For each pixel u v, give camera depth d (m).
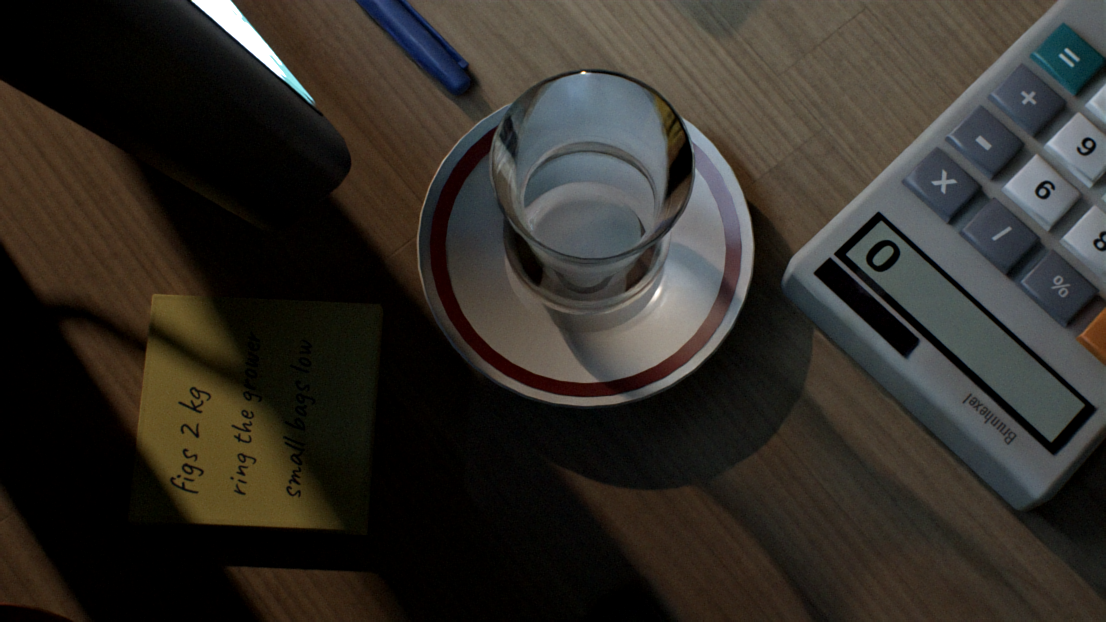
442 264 0.576
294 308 0.576
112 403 0.576
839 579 0.564
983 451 0.552
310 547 0.564
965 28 0.618
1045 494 0.546
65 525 0.565
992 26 0.618
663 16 0.617
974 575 0.565
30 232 0.592
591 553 0.565
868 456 0.575
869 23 0.618
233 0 0.616
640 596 0.551
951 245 0.575
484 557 0.564
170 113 0.368
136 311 0.585
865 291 0.561
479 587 0.562
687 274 0.582
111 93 0.344
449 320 0.569
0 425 0.574
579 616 0.560
